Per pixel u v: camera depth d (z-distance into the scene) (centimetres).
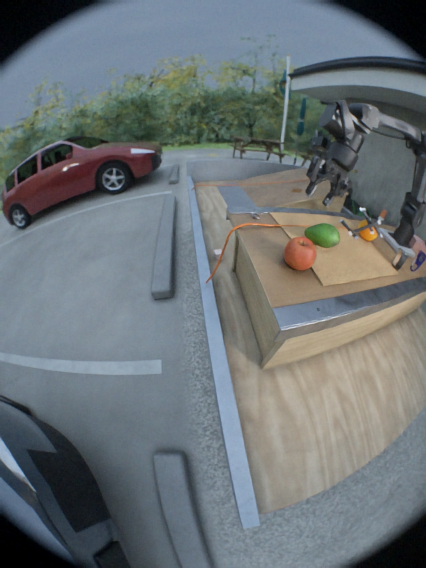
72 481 18.5
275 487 23.0
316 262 34.5
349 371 41.5
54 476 14.8
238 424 30.8
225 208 105.5
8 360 72.2
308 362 45.0
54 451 23.7
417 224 32.9
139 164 239.3
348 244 40.1
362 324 35.5
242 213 48.4
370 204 187.3
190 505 36.0
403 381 34.6
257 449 30.7
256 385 41.8
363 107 15.4
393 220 153.5
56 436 33.1
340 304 27.4
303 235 41.2
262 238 40.1
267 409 37.4
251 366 45.3
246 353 47.8
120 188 261.2
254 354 47.5
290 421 34.7
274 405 37.9
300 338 30.5
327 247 36.3
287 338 27.8
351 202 225.3
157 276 118.6
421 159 19.0
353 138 22.8
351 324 32.6
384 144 116.4
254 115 697.2
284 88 306.9
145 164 244.2
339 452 26.2
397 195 133.7
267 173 147.2
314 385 40.4
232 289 62.8
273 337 37.6
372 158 149.5
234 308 57.7
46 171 182.6
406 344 43.5
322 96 164.4
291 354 38.1
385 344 45.4
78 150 187.8
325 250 37.5
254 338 50.7
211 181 145.7
